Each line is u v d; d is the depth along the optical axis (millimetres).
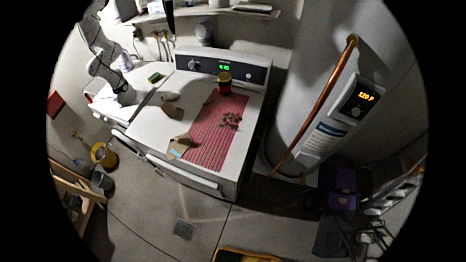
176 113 730
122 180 1362
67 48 671
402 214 680
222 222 1223
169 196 1332
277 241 1111
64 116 862
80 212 831
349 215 928
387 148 1085
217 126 721
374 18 185
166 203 1286
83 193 848
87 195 898
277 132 839
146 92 841
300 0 548
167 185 1397
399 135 887
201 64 892
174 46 1051
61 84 742
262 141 1230
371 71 285
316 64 414
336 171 1169
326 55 363
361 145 1231
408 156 858
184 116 754
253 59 798
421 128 679
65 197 731
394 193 753
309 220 1212
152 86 873
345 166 1387
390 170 1097
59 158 826
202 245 1078
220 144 666
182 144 652
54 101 672
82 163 1139
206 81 918
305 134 636
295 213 1266
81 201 897
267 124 1338
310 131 603
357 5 196
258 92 883
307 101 528
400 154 993
